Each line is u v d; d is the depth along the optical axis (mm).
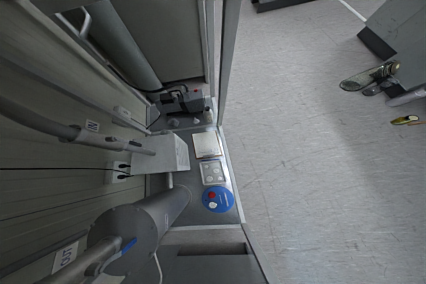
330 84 962
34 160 334
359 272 590
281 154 830
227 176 702
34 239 307
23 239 291
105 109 516
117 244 252
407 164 713
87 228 429
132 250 268
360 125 824
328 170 758
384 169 720
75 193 414
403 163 717
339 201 697
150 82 855
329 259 620
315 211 696
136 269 264
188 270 534
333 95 927
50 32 434
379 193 684
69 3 212
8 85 314
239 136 917
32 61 370
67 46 484
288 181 768
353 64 996
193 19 655
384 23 896
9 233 274
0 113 177
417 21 767
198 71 1004
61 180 383
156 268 563
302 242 658
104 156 552
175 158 507
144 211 304
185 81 1193
